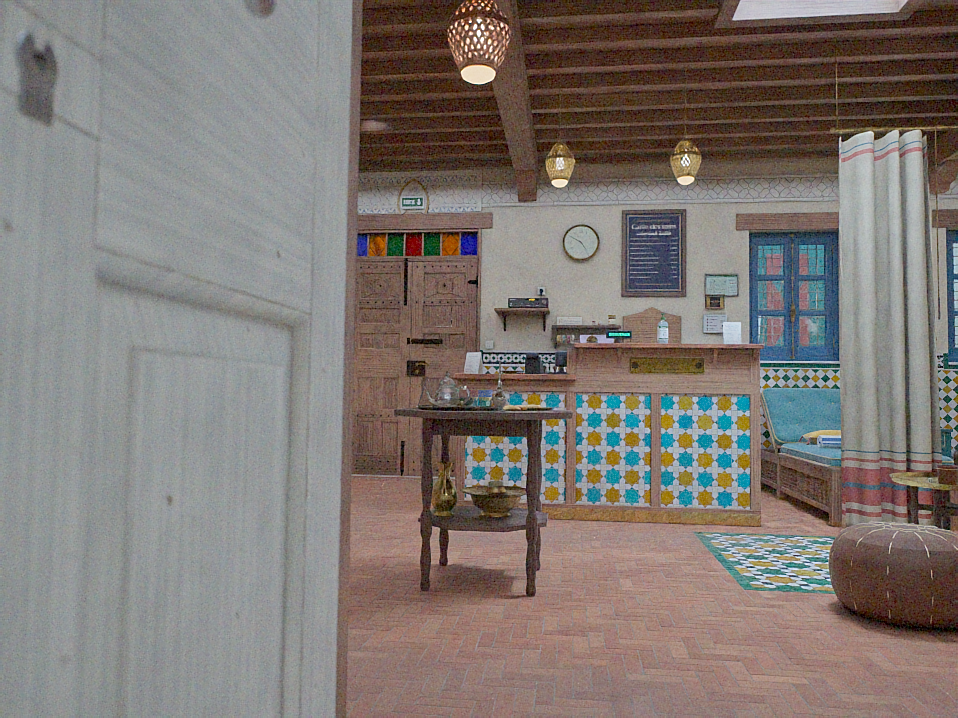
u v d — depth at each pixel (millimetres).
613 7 4211
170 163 438
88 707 384
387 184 7012
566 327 6568
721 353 4558
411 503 5212
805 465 5059
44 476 334
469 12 3107
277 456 613
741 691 1959
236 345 545
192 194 464
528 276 6807
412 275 6961
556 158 4965
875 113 5653
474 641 2326
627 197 6721
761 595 2919
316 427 692
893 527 2693
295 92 634
